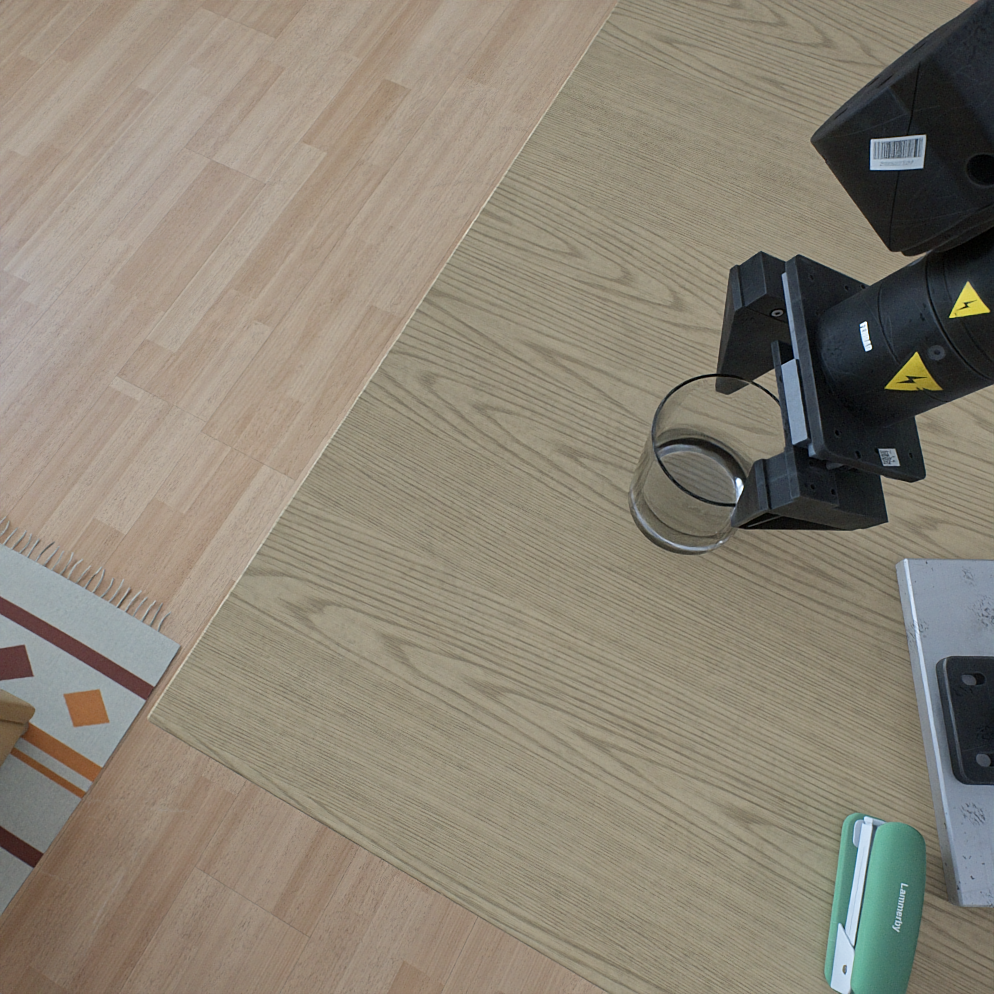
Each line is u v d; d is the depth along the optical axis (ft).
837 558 1.793
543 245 2.079
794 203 2.127
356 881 3.769
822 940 1.533
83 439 4.543
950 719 1.601
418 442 1.887
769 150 2.188
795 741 1.658
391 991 3.615
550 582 1.772
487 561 1.788
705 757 1.647
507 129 5.321
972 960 1.522
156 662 4.103
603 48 2.314
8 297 4.865
